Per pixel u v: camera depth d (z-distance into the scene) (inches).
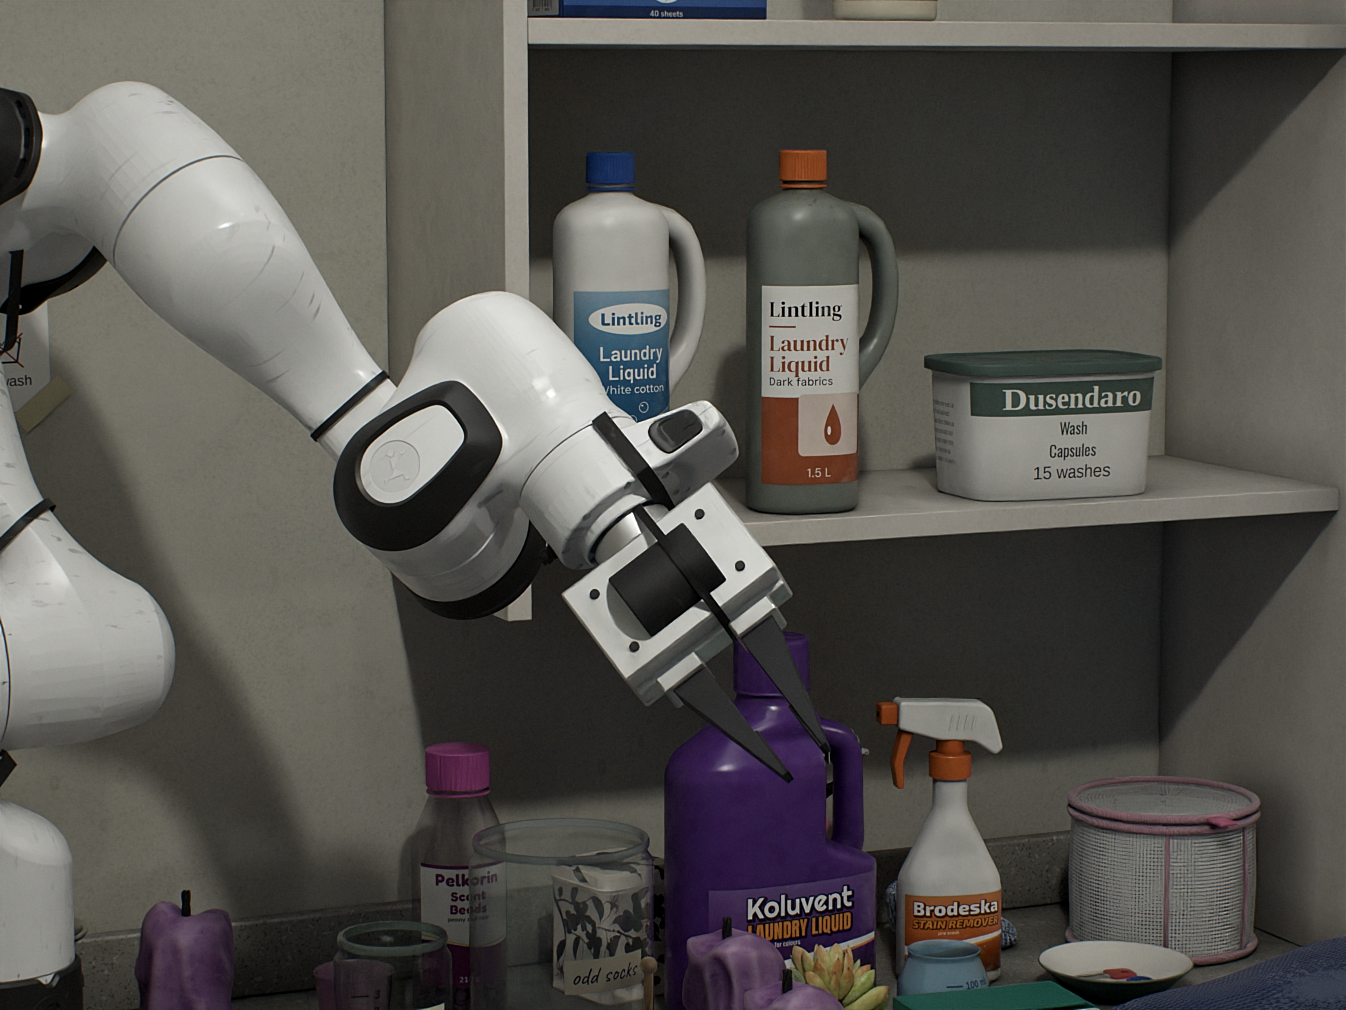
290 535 99.37
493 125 90.35
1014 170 107.99
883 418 107.12
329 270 98.87
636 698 104.72
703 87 103.12
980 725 100.38
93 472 96.67
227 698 99.18
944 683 109.24
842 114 105.20
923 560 108.36
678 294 95.12
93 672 81.41
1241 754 108.13
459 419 77.20
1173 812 104.22
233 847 99.83
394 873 102.07
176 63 96.21
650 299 92.81
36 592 81.40
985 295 108.11
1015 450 98.51
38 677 80.67
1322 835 104.06
